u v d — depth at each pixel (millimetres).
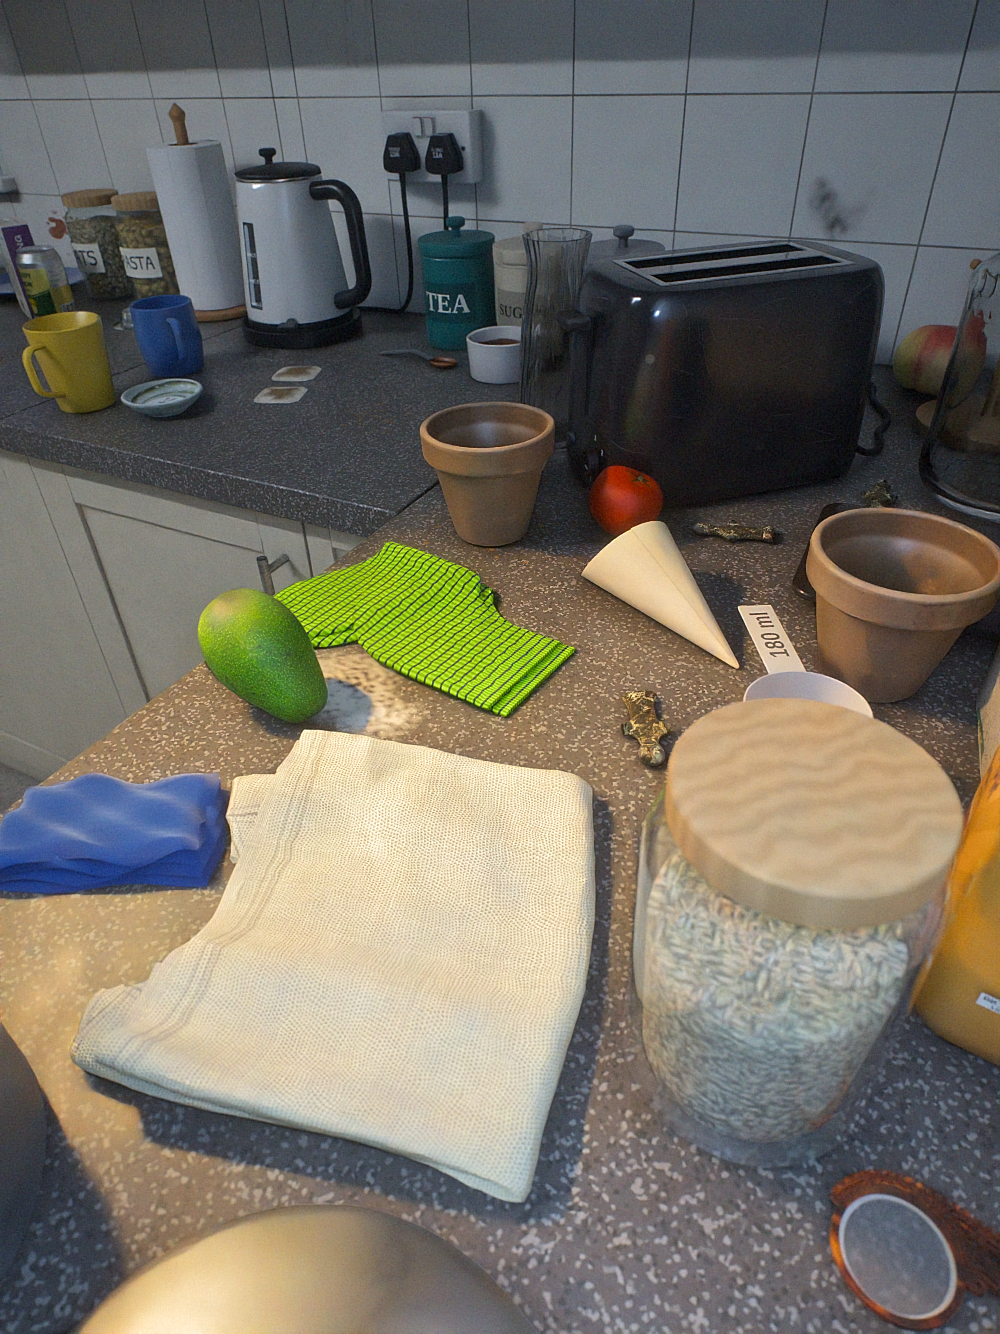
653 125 1074
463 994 386
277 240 1176
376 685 598
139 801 478
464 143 1163
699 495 787
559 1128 354
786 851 257
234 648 532
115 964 424
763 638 534
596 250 1062
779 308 707
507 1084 351
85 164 1537
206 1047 366
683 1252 317
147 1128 360
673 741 541
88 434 1003
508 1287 310
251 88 1304
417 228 1301
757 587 682
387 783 491
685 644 624
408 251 1274
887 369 1084
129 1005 387
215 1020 380
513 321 1132
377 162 1273
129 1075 364
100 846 457
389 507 821
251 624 533
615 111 1085
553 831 465
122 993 391
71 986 415
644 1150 346
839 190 1018
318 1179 341
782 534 750
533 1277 312
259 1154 350
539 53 1090
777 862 254
